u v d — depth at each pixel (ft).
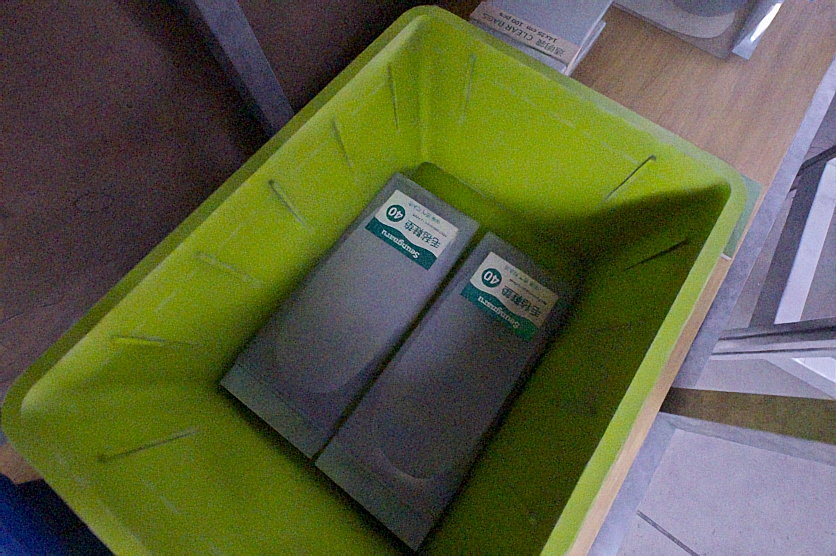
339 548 0.768
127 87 0.884
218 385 1.027
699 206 0.765
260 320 1.028
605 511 1.017
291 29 1.174
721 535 1.572
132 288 0.618
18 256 0.907
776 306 1.433
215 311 0.833
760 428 0.788
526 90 0.829
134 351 0.696
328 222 1.027
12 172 0.798
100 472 0.553
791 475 1.650
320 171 0.856
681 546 1.556
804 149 1.469
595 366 0.718
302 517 0.778
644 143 0.754
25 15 0.675
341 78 0.767
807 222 1.539
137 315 0.648
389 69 0.839
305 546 0.706
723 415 0.897
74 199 0.936
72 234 0.985
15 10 0.661
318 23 1.250
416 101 1.044
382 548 0.872
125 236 1.122
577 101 0.772
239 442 0.870
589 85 1.490
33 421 0.558
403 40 0.826
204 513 0.616
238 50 0.936
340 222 1.086
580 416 0.646
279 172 0.739
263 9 1.054
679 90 1.490
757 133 1.429
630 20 1.608
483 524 0.701
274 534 0.680
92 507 0.518
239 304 0.896
